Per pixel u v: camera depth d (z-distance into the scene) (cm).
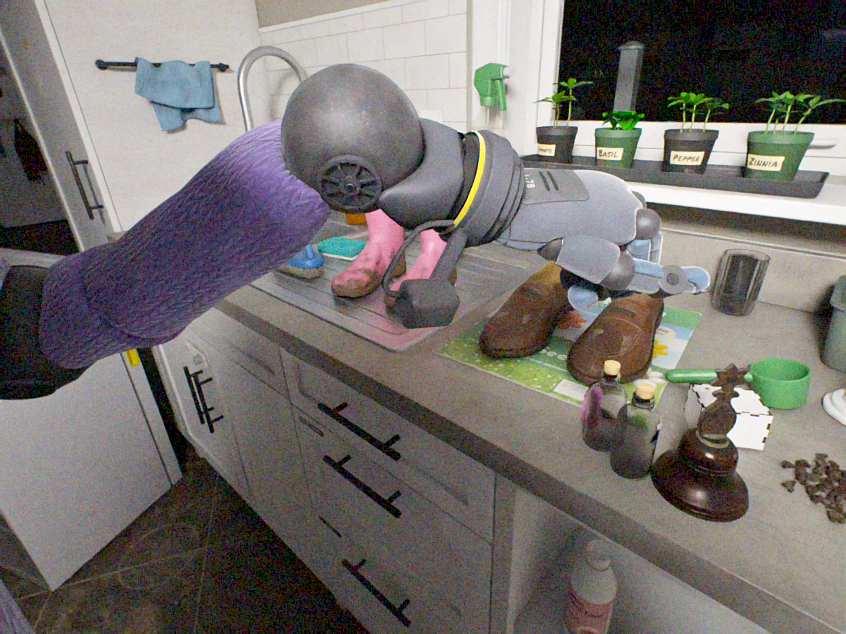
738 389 51.0
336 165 20.0
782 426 51.6
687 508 41.2
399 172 21.5
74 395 126.8
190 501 157.6
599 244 24.9
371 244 92.1
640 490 43.9
